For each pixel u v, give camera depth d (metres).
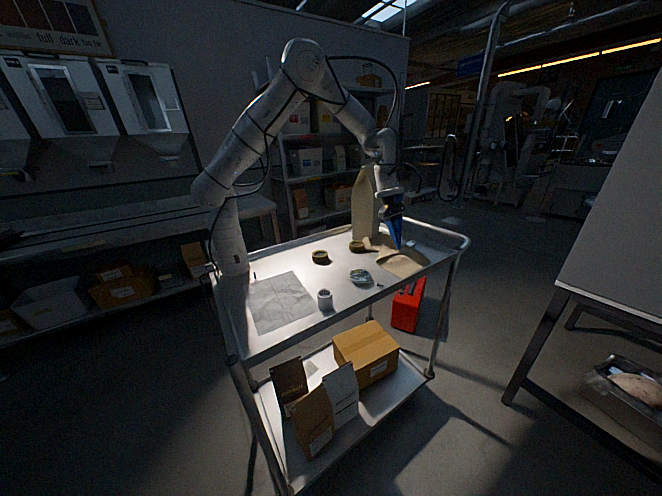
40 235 1.505
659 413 0.888
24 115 1.197
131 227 1.552
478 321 1.612
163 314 1.866
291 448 0.893
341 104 0.559
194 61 1.744
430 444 0.991
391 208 0.738
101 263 1.876
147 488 0.912
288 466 0.844
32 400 1.267
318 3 4.167
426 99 7.492
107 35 1.461
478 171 3.727
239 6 1.770
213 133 1.975
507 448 0.964
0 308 1.652
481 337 1.486
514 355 1.356
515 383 1.036
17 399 1.277
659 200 0.563
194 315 1.834
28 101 1.143
